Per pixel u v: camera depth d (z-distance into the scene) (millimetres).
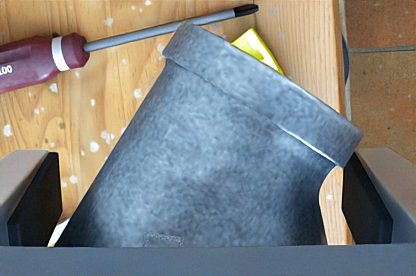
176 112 116
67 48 434
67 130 473
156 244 113
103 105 464
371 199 117
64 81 464
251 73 111
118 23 447
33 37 441
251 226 114
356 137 121
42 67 436
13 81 442
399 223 106
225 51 112
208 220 113
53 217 133
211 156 113
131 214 115
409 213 102
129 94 459
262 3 429
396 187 114
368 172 127
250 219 114
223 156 112
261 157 113
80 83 462
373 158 132
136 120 123
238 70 111
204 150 113
